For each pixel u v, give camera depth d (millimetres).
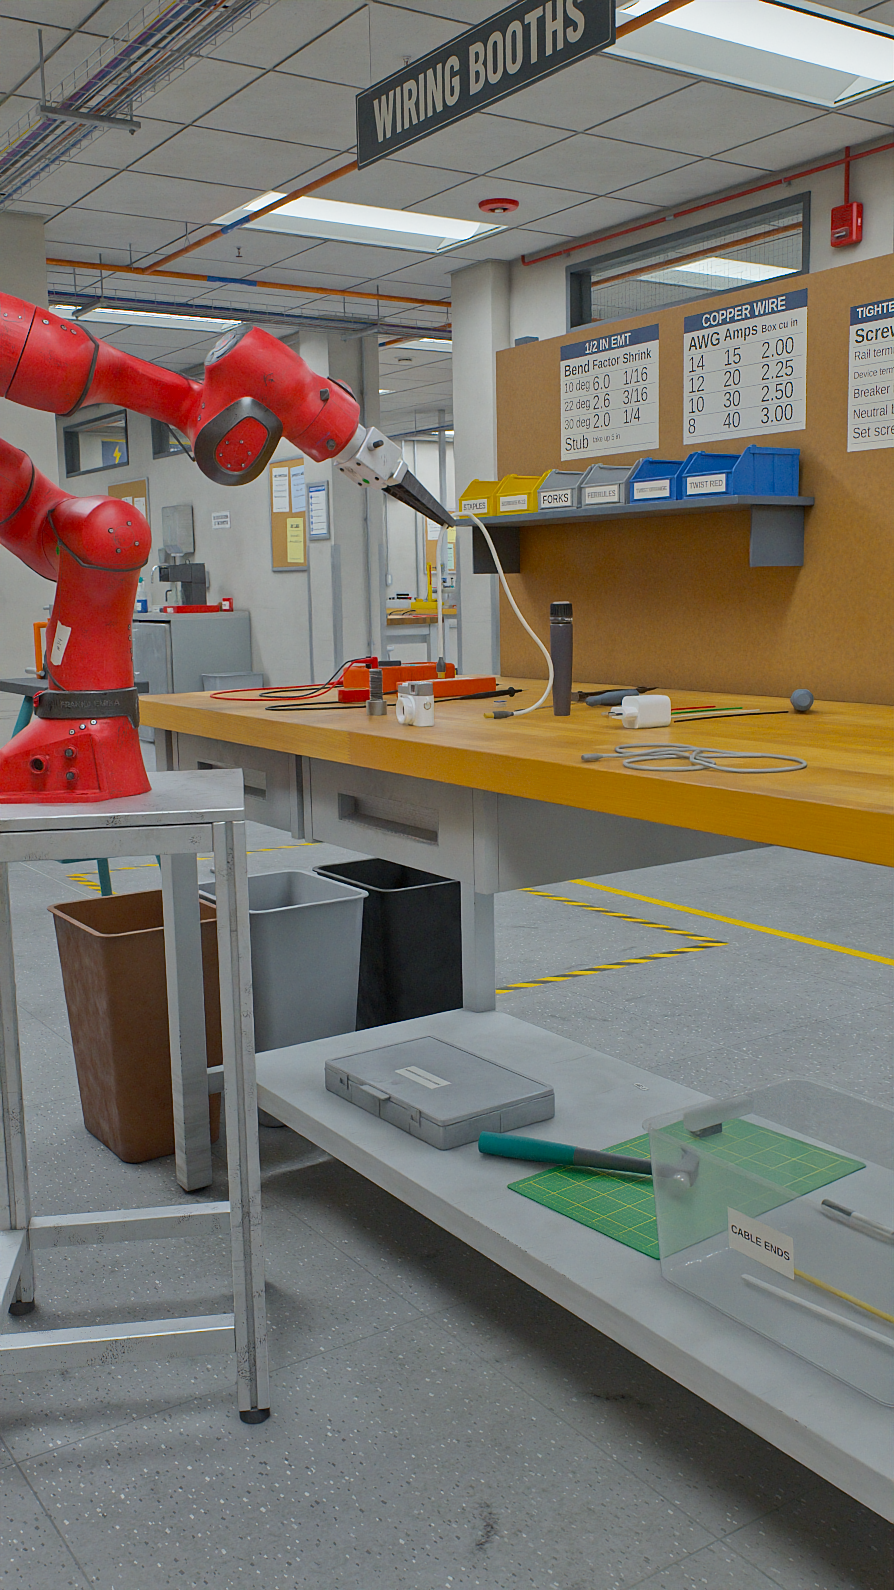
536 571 2667
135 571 1795
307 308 7325
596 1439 1811
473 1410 1880
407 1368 1983
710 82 4536
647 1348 1662
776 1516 1656
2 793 1838
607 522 2486
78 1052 2837
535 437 2630
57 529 1785
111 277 7187
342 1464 1770
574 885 5086
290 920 2800
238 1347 1840
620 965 4022
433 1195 2035
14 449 1760
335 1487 1725
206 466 1695
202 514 10287
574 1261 1822
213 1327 1836
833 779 1305
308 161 5285
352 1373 1974
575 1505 1683
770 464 2061
